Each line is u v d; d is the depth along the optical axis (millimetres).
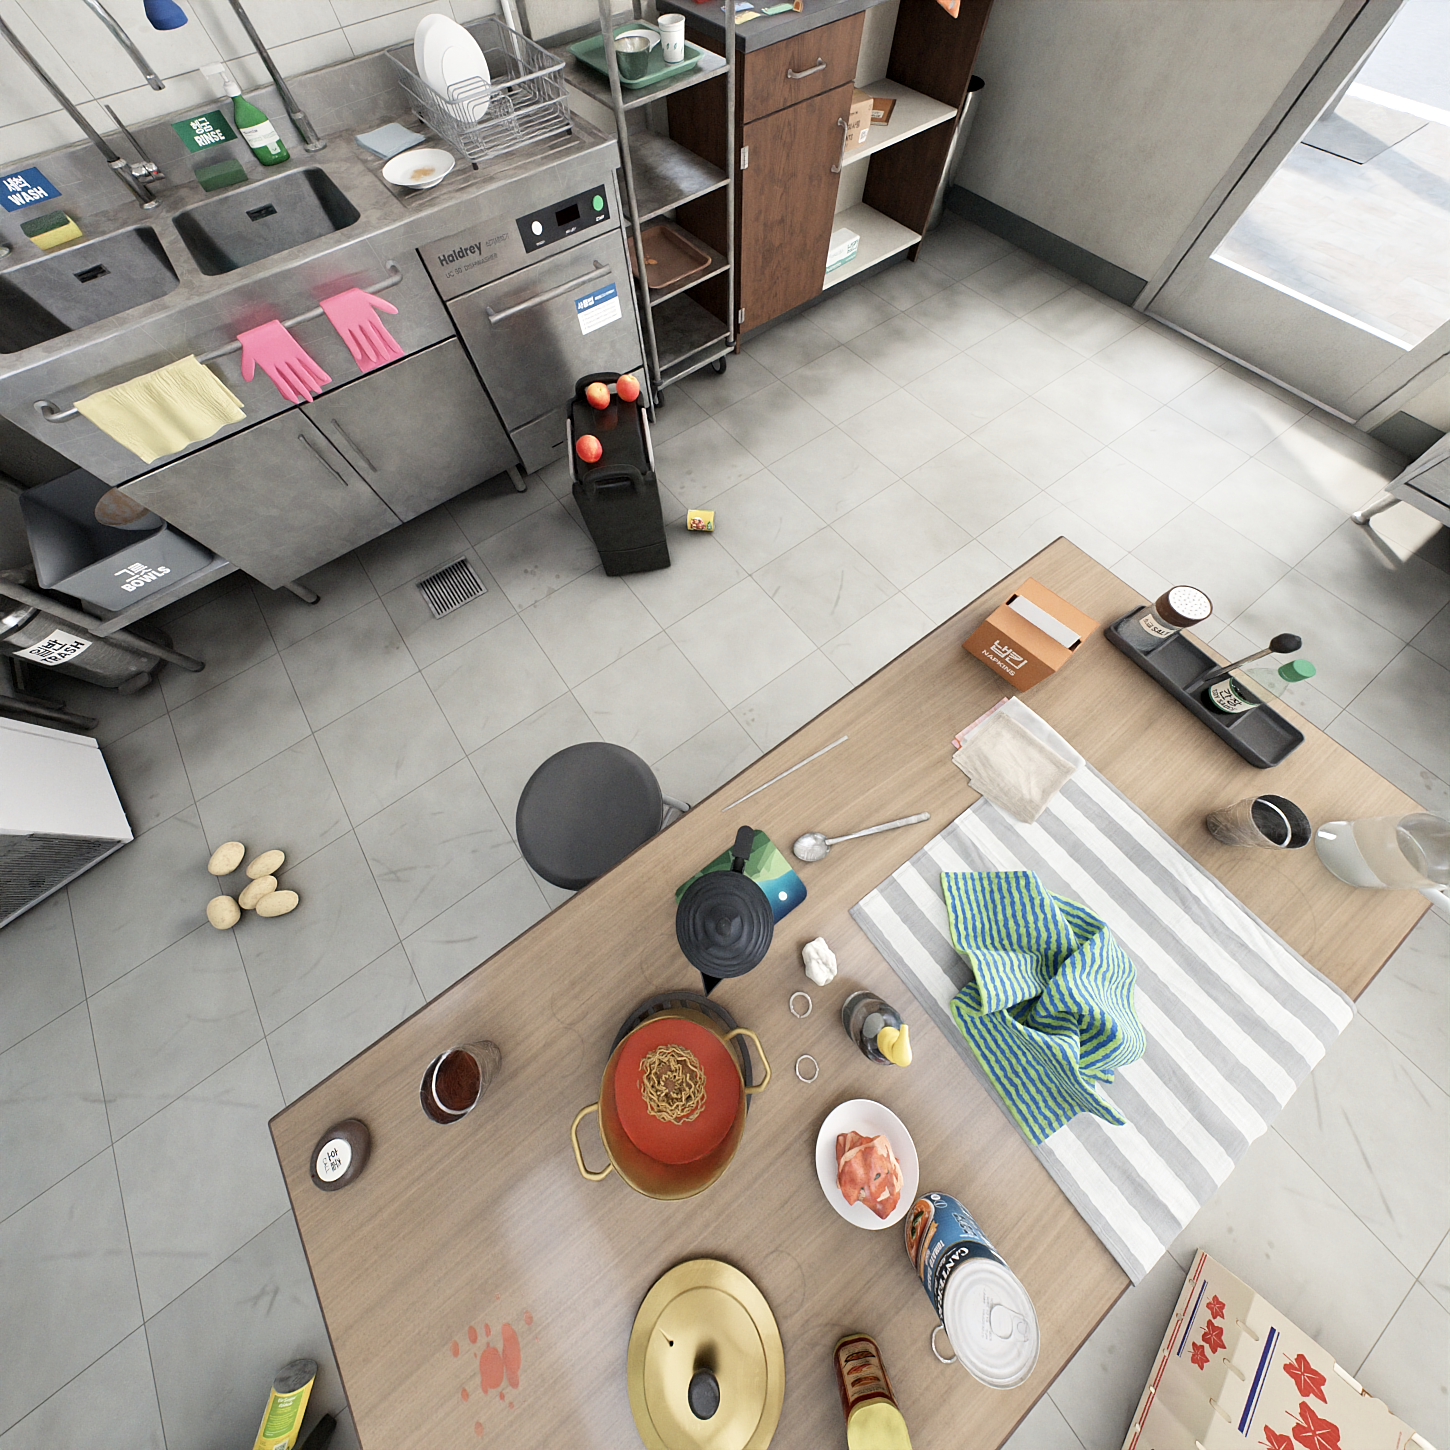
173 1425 1045
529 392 1716
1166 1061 615
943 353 2284
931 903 696
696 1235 570
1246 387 2126
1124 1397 1011
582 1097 625
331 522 1636
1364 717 1544
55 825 1358
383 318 1323
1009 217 2545
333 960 1382
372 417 1478
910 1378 521
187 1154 1224
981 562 1824
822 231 2089
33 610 1439
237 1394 1059
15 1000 1373
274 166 1348
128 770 1627
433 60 1241
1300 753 760
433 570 1903
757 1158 595
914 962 668
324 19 1280
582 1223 578
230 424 1299
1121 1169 578
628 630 1766
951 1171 584
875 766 777
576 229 1438
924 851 724
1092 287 2434
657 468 2068
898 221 2514
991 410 2128
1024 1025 628
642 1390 515
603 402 1537
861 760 782
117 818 1523
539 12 1490
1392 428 1936
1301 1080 607
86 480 1542
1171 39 1845
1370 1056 1213
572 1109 621
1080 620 764
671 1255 565
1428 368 1799
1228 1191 1127
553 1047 647
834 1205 562
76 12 1093
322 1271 570
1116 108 2050
